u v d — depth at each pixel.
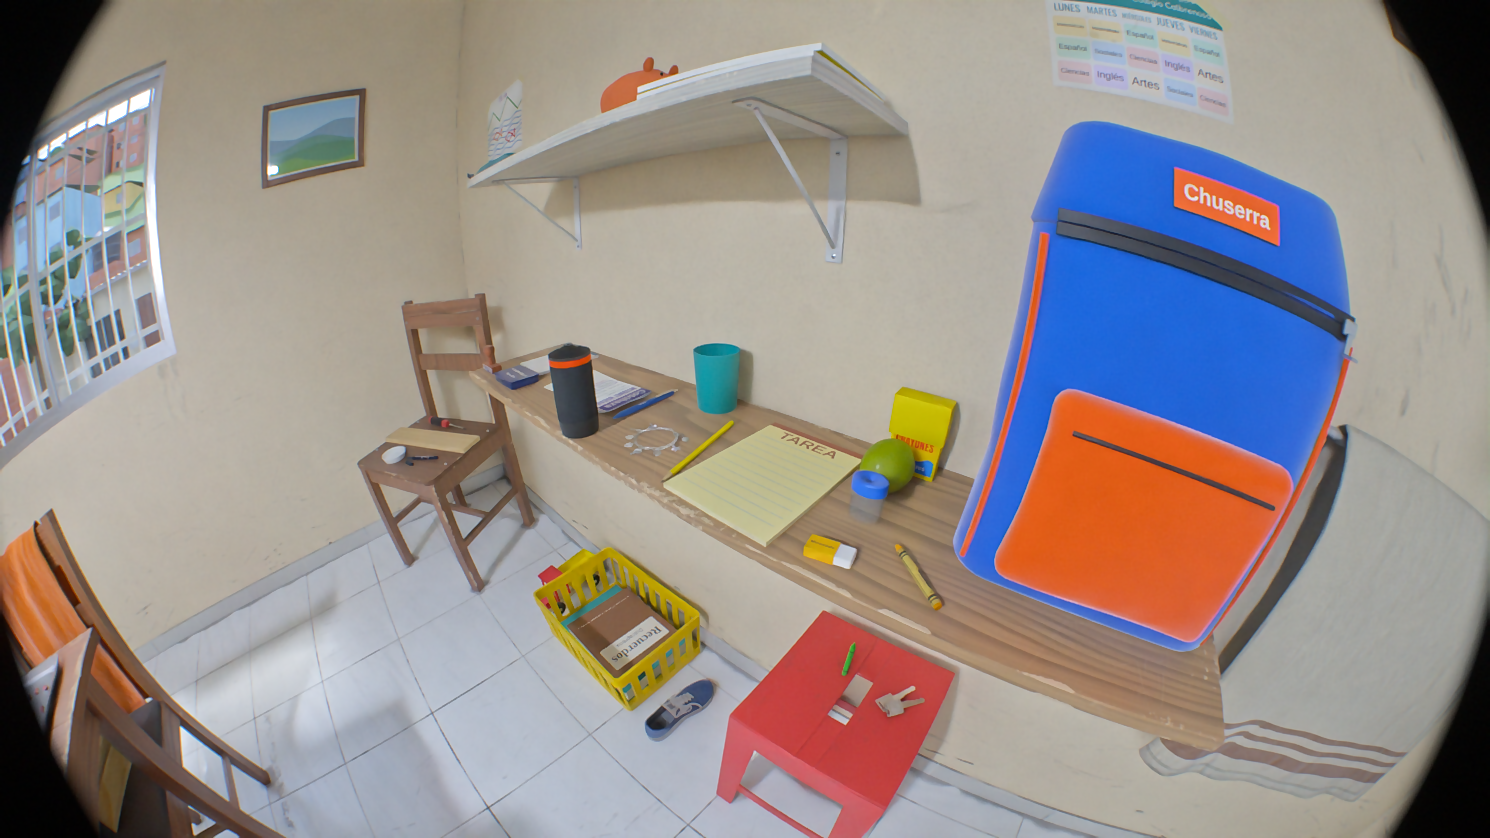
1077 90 0.267
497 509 1.334
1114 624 0.265
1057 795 0.525
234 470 0.804
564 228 0.885
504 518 1.568
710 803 0.706
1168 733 0.169
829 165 0.480
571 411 0.560
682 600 1.054
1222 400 0.175
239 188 0.587
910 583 0.352
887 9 0.342
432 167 1.160
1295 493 0.140
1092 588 0.251
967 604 0.324
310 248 0.897
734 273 0.636
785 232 0.556
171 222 0.395
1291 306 0.118
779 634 0.890
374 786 0.539
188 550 0.618
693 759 0.806
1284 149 0.127
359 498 1.274
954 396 0.489
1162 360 0.202
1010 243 0.385
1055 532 0.265
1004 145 0.345
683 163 0.617
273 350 0.879
